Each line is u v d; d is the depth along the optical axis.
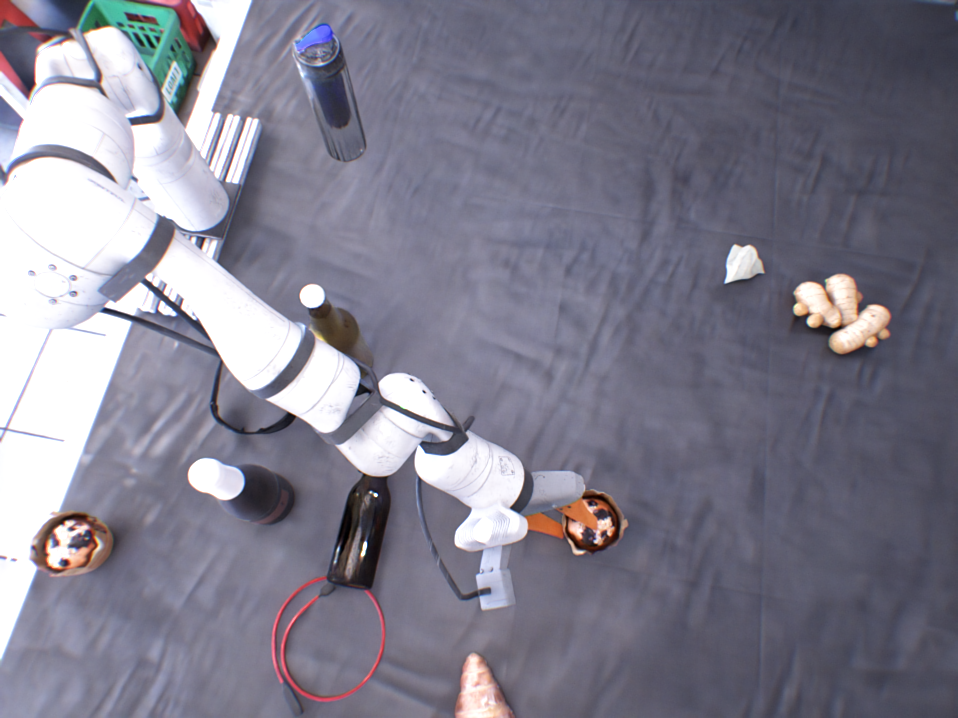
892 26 1.221
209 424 0.977
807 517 0.932
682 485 0.947
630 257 1.067
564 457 0.960
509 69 1.191
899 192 1.106
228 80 1.183
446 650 0.876
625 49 1.206
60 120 0.587
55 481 0.953
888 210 1.095
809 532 0.926
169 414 0.982
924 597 0.898
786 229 1.083
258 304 0.553
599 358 1.010
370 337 1.022
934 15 1.229
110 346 1.020
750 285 1.050
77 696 0.860
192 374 1.002
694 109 1.162
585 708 0.854
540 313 1.035
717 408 0.984
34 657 0.875
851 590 0.901
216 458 0.960
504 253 1.069
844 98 1.169
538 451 0.963
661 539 0.922
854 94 1.171
